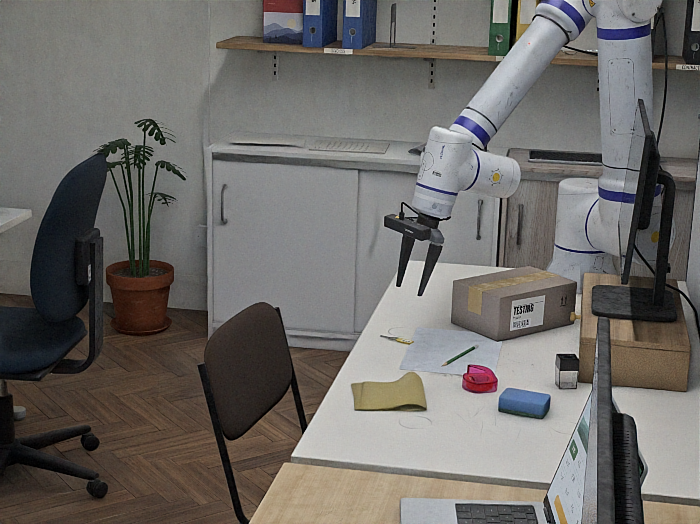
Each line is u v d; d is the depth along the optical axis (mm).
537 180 4676
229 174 4900
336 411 2516
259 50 4858
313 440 2375
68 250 3481
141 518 3598
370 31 4882
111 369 4749
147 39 5215
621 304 2868
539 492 2162
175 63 5219
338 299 4950
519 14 4598
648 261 3178
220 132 5261
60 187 3353
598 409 1171
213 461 3982
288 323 5017
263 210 4912
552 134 5000
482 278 3072
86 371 4721
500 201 4764
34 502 3678
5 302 5512
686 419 2523
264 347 2900
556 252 3391
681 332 2725
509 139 5037
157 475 3873
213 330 5095
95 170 3501
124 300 5089
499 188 2923
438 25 4973
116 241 5481
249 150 4847
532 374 2748
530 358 2847
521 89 3062
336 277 4927
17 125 5427
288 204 4886
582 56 4694
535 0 4575
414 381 2610
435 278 3453
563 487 2005
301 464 2246
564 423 2486
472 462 2298
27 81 5365
